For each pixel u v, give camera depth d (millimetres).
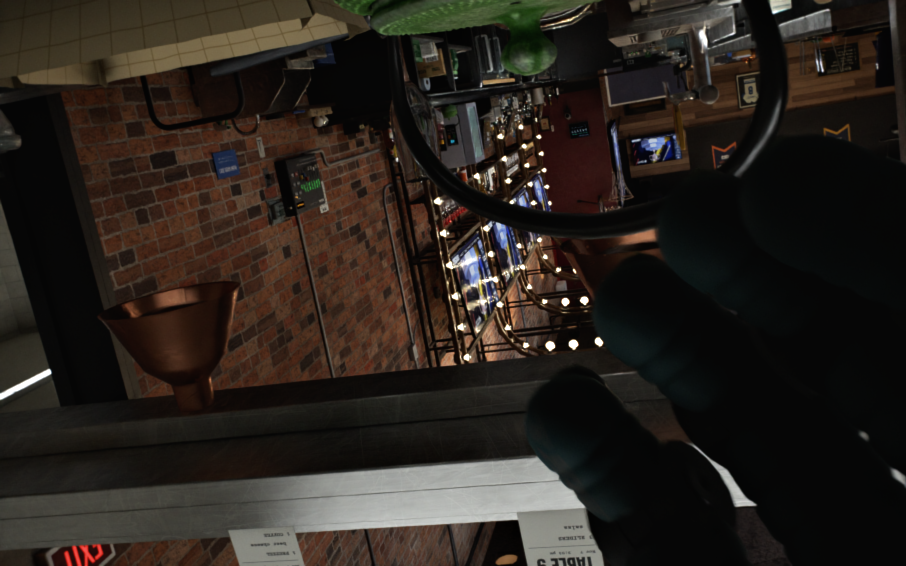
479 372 1013
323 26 699
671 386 110
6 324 10684
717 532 109
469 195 346
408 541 6663
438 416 983
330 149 6129
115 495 960
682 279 99
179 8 562
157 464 1007
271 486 914
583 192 17115
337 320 5847
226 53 716
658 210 276
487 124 8708
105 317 1051
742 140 245
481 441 900
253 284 4744
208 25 558
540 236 13412
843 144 74
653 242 917
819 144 75
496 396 962
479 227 9164
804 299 92
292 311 5181
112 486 964
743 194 79
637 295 108
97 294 3448
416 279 7539
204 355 1033
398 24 272
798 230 74
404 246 7549
